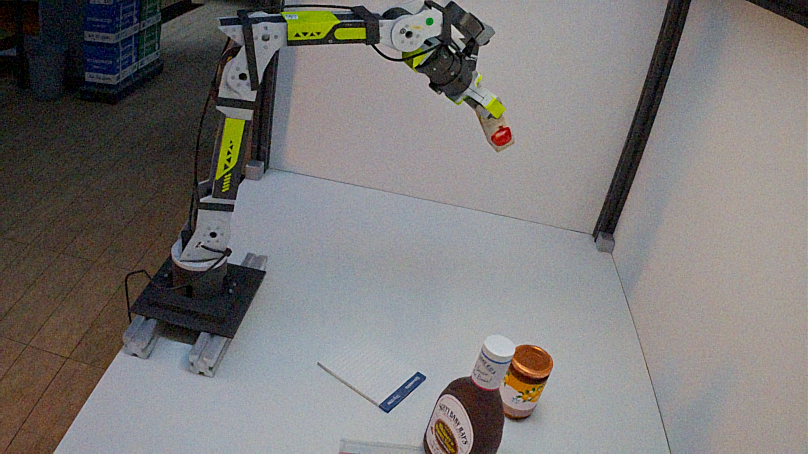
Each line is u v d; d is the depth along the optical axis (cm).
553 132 140.5
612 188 144.2
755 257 79.4
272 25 77.8
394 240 133.9
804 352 62.5
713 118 100.9
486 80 136.0
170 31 505.3
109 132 313.7
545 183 147.3
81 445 73.5
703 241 97.8
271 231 128.4
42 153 281.3
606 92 133.9
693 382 90.3
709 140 101.5
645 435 94.4
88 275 209.9
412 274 124.0
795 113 73.0
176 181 280.4
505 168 146.5
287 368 95.2
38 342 175.7
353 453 83.0
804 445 57.5
